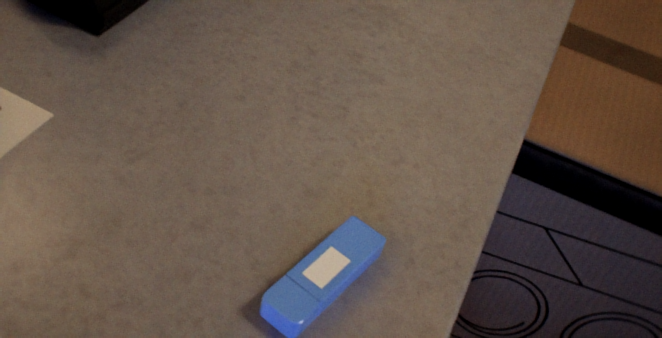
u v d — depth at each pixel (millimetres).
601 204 670
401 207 407
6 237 351
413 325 356
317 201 400
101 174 387
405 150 439
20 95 417
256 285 356
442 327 358
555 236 709
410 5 548
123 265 351
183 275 353
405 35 521
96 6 454
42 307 329
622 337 749
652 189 644
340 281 351
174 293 345
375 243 371
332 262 358
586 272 720
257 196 395
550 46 542
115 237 361
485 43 531
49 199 370
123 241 361
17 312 325
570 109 701
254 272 361
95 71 441
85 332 324
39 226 358
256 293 353
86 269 346
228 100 443
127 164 395
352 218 380
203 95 442
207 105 437
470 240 399
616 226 677
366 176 419
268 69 469
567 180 670
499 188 431
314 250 361
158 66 453
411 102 471
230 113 436
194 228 373
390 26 525
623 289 715
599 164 654
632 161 664
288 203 395
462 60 512
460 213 412
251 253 369
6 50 440
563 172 667
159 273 352
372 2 542
